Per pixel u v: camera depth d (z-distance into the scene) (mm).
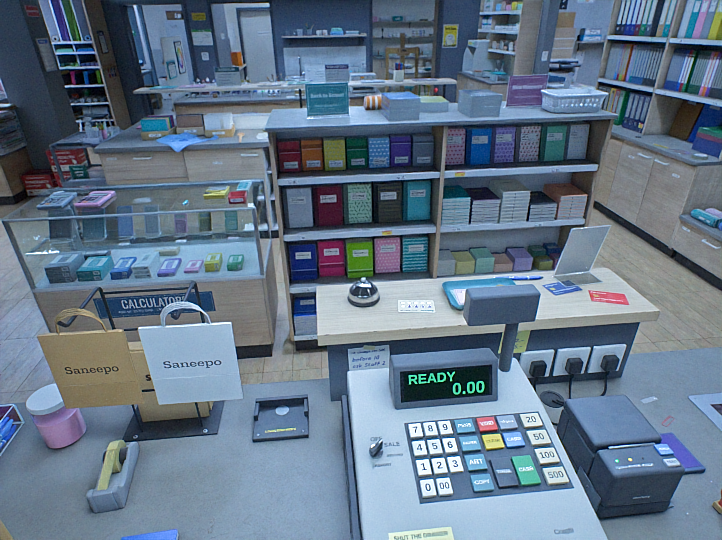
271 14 7659
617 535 847
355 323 1062
